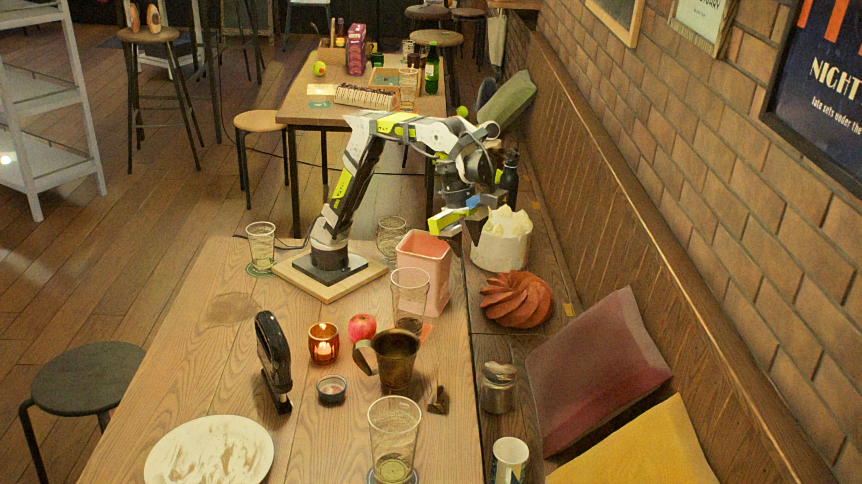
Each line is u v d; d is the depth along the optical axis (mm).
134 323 2840
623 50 2252
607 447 1508
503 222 2461
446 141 1352
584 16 2788
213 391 1418
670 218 1798
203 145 4468
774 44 1324
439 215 1389
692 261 1664
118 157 4278
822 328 1134
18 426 2332
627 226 1969
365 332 1538
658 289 1708
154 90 5420
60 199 3761
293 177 3021
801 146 1175
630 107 2174
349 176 1585
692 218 1659
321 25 7184
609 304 1836
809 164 1186
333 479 1234
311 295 1731
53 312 2884
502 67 5333
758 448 1219
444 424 1363
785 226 1253
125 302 2964
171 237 3458
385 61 3639
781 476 1148
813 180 1172
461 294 1763
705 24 1602
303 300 1711
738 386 1277
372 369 1458
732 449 1299
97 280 3101
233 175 4126
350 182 1592
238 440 1295
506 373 1778
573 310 2247
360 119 1494
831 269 1115
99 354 1968
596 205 2267
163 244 3395
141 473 1231
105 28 7028
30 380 2526
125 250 3332
